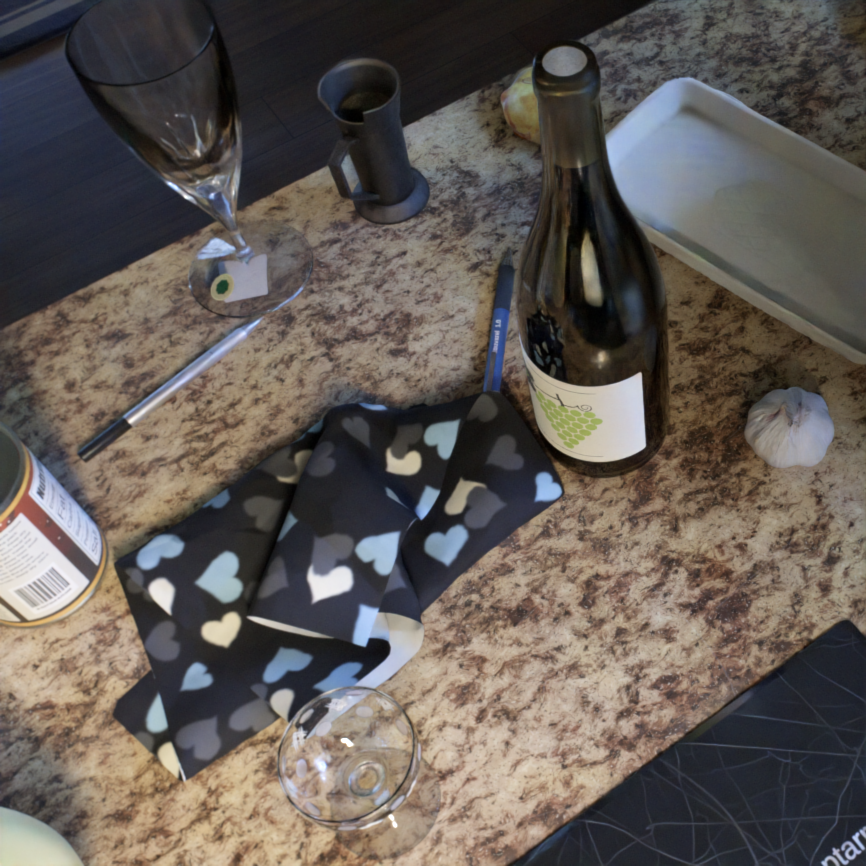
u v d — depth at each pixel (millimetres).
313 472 698
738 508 732
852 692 665
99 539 709
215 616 689
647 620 694
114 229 2049
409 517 683
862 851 621
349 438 718
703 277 826
